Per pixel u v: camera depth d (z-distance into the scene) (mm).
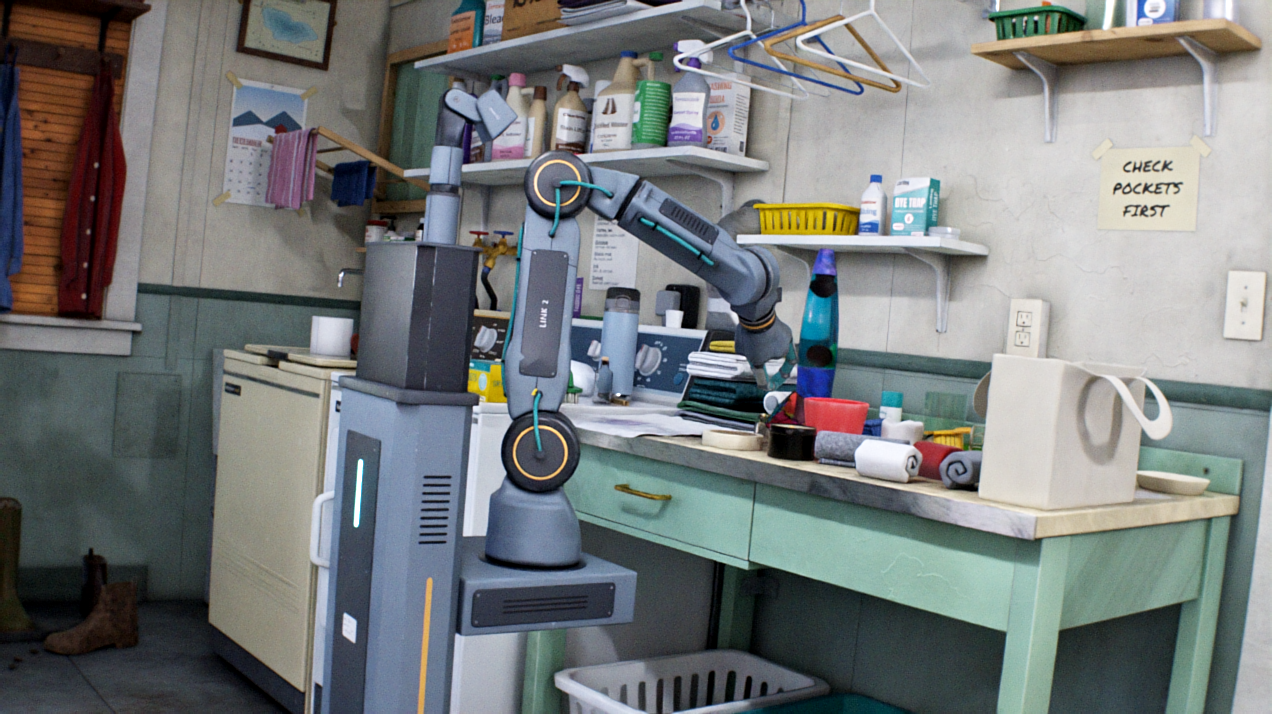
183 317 4032
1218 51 2002
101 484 3884
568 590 1755
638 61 3078
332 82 4315
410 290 1618
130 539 3956
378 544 1617
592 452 2311
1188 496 1874
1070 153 2245
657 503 2157
